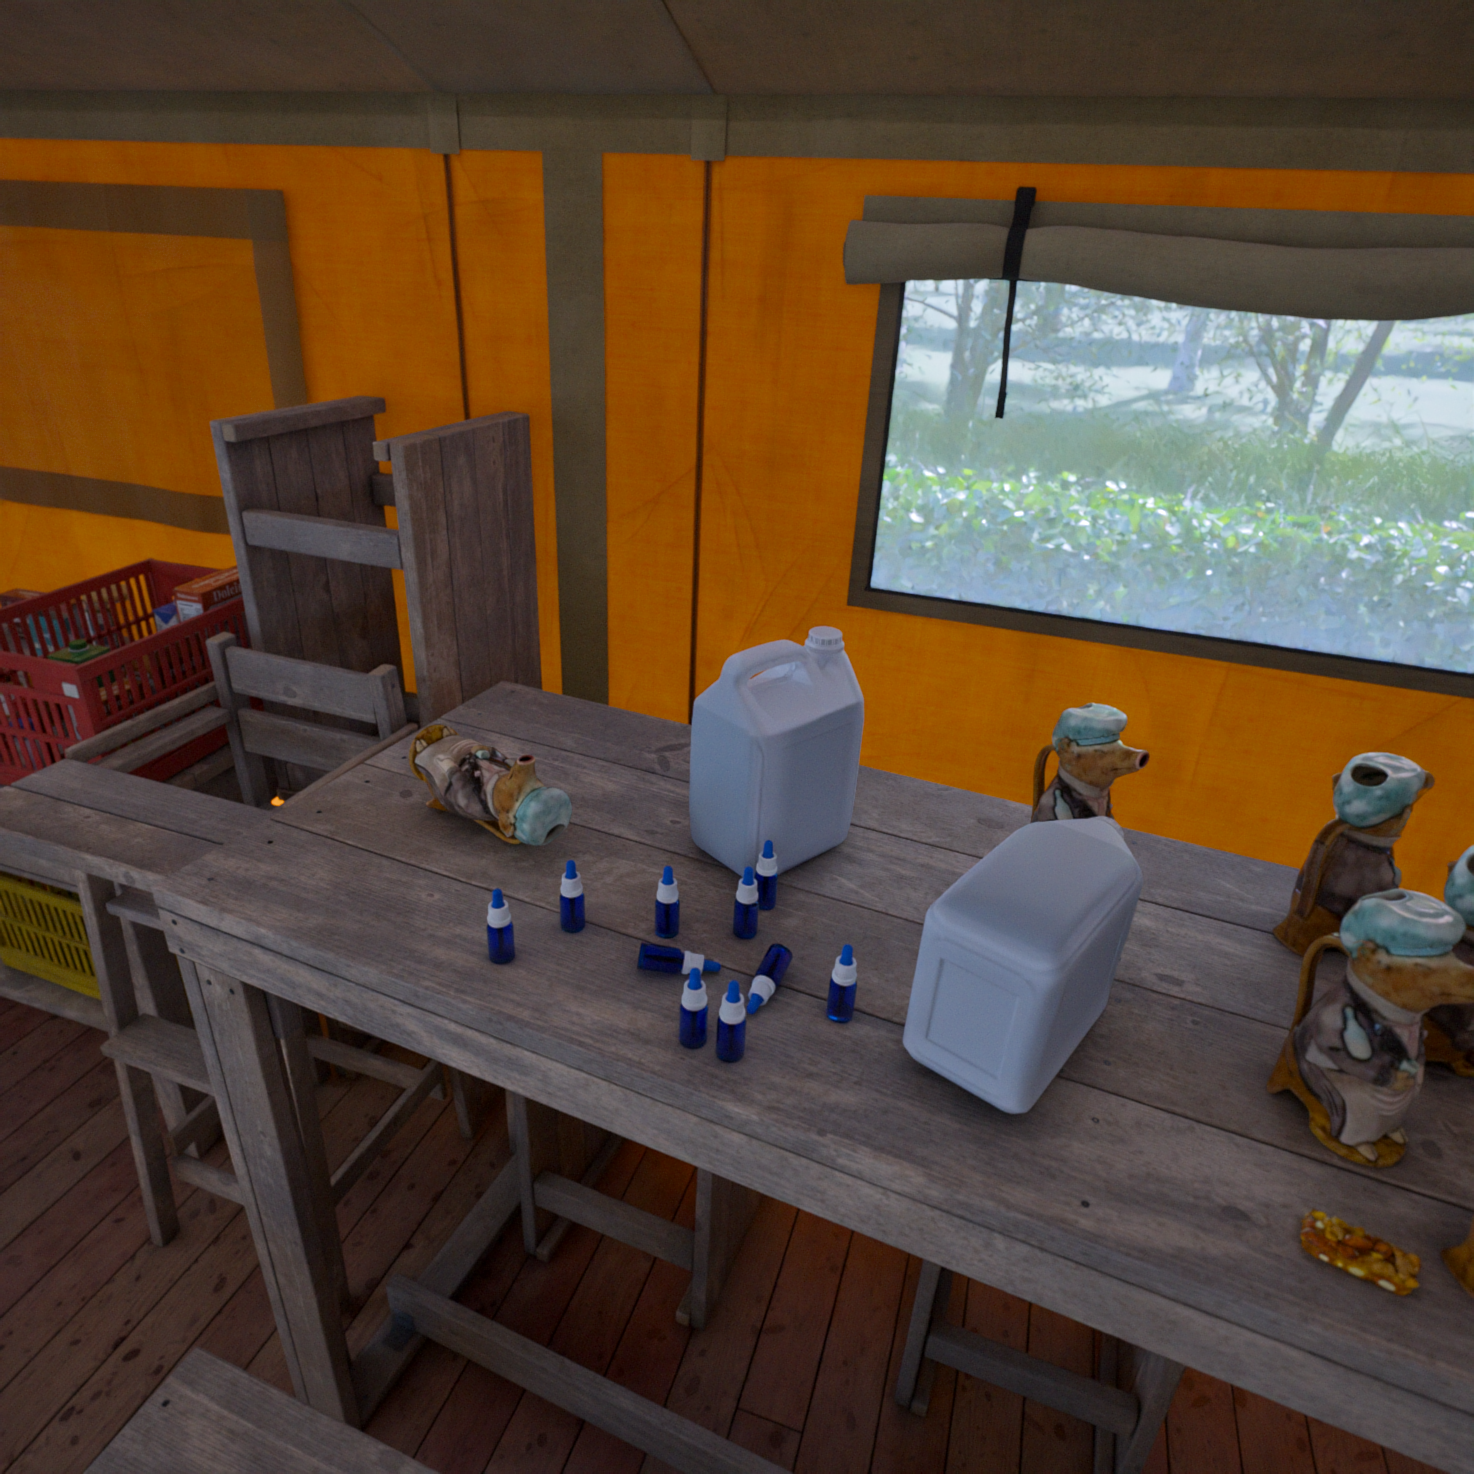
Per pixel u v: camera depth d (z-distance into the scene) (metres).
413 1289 1.704
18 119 1.981
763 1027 0.976
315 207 1.858
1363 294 1.318
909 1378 1.650
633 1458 1.597
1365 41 1.164
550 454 1.917
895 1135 0.863
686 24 1.376
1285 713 1.676
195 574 2.076
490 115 1.682
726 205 1.624
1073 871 0.897
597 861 1.224
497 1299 1.826
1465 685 1.567
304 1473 0.909
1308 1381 0.745
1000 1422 1.673
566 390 1.847
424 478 1.589
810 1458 1.609
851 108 1.505
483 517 1.773
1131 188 1.436
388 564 1.633
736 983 0.900
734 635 1.952
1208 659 1.678
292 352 1.993
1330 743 1.673
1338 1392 0.737
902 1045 0.962
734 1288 1.867
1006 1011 0.826
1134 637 1.702
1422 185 1.330
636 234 1.690
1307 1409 0.756
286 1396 0.968
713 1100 0.891
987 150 1.472
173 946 1.170
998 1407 1.694
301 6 1.477
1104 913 0.856
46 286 2.121
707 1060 0.932
